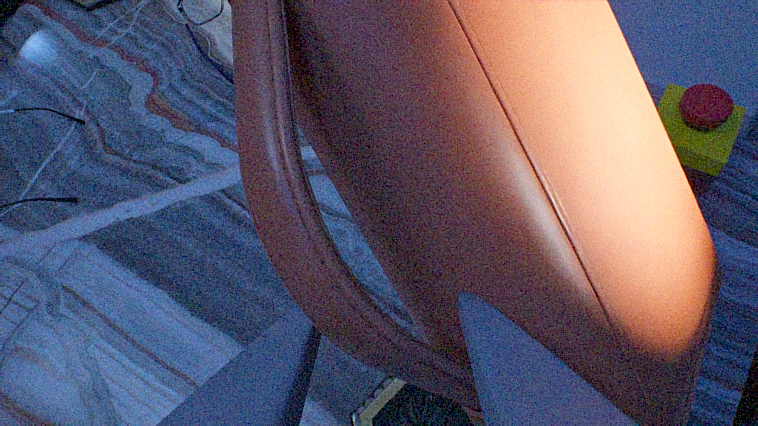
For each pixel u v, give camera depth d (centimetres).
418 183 14.8
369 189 15.5
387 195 15.3
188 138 60.2
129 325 49.7
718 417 40.5
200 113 61.9
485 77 14.9
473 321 13.1
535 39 17.7
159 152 59.7
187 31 69.3
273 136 11.7
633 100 23.1
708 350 43.0
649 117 24.1
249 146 12.1
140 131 61.6
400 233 15.7
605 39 22.6
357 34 13.9
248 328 48.3
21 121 64.6
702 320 23.0
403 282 16.8
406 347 12.5
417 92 14.2
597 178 18.3
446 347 16.9
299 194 11.4
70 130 62.9
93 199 57.5
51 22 73.6
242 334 48.1
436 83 14.2
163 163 58.9
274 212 11.6
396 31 13.9
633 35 53.6
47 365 48.7
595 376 16.0
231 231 53.6
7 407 47.1
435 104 14.3
